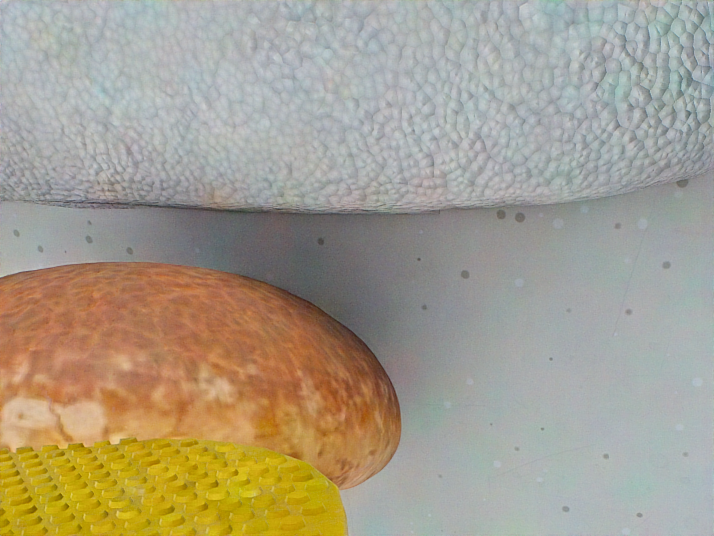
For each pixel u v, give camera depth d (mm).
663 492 219
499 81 144
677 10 136
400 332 223
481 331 215
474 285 209
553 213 193
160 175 174
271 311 169
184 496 116
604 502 227
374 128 153
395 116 150
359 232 213
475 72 143
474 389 224
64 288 162
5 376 149
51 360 148
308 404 159
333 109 153
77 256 249
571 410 217
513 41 140
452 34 141
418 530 256
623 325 201
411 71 145
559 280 201
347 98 151
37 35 165
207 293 166
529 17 138
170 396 148
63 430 146
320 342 170
